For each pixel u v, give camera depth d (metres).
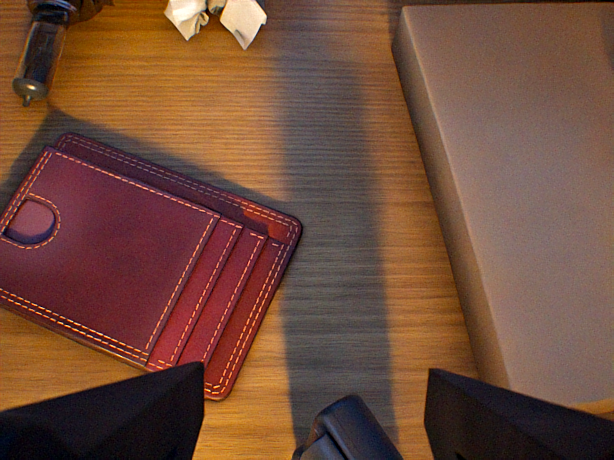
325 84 0.357
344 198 0.331
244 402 0.287
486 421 0.100
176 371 0.118
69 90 0.343
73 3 0.335
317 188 0.332
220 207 0.320
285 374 0.293
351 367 0.297
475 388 0.112
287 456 0.279
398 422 0.289
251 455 0.278
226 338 0.294
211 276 0.301
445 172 0.314
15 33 0.355
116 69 0.350
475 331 0.298
